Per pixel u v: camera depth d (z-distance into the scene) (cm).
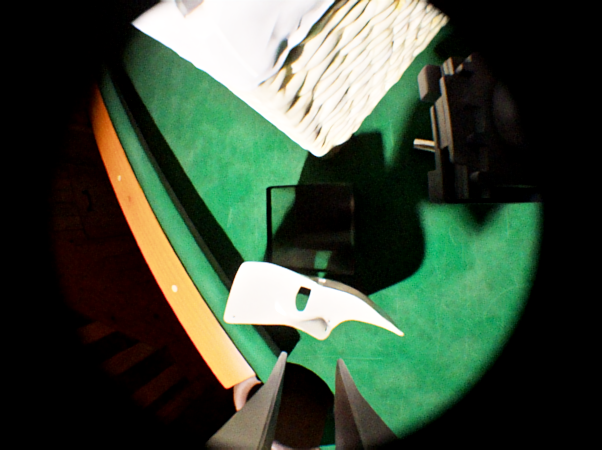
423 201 20.2
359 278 22.9
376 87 16.9
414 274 20.7
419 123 20.0
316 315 22.2
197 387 92.6
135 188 30.8
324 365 24.6
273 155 26.4
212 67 6.1
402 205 21.0
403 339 21.1
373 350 22.3
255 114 27.2
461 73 8.6
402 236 21.1
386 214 21.6
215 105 29.9
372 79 15.7
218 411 136.0
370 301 14.0
